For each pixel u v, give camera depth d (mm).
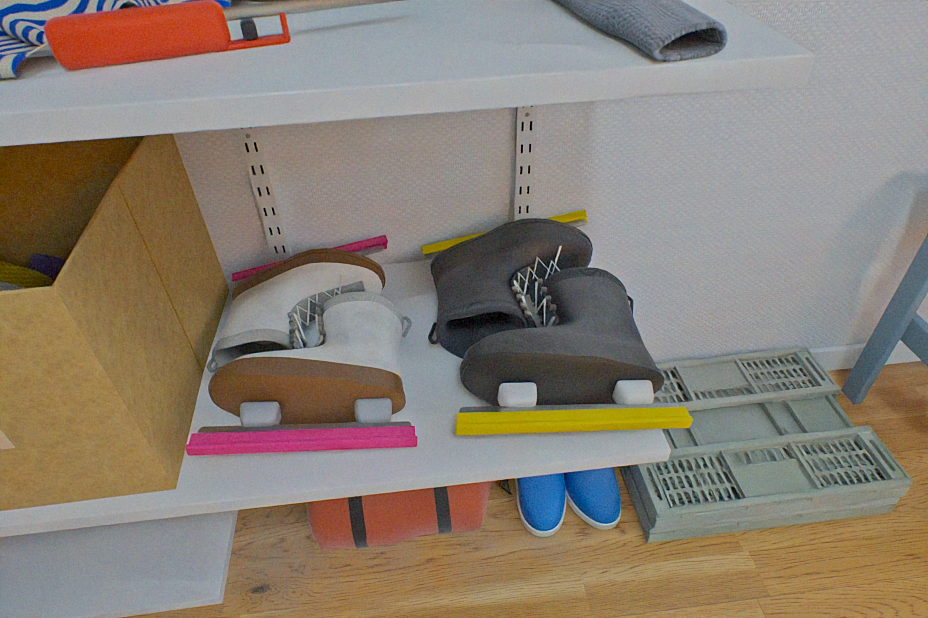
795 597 879
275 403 639
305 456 656
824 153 896
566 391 664
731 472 939
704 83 366
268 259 908
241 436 611
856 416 1123
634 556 933
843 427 1029
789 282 1058
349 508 873
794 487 921
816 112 852
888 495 928
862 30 783
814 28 775
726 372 1105
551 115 811
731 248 994
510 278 783
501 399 636
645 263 994
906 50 807
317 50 397
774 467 949
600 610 873
